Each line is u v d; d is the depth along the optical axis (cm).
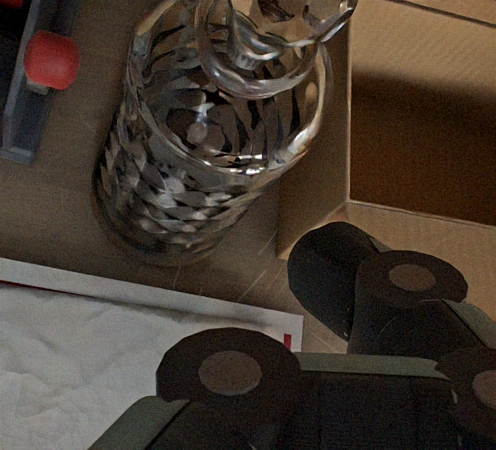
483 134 57.7
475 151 56.9
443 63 50.6
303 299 17.8
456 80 52.5
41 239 45.0
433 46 48.8
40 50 32.4
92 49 50.3
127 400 42.0
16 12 47.0
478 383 11.1
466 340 14.1
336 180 41.1
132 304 43.9
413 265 16.4
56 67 32.6
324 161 43.4
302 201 46.0
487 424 10.5
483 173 56.5
